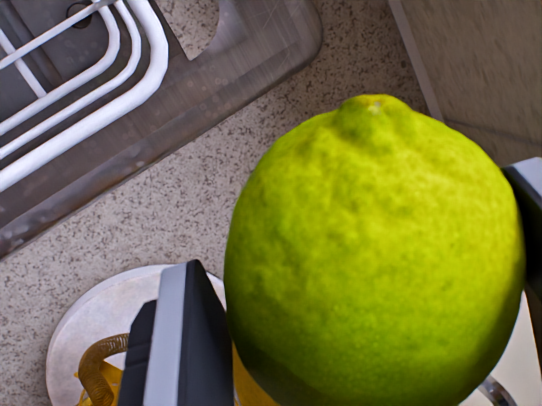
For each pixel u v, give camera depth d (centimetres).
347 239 7.6
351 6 33.5
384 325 7.6
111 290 32.5
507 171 9.3
